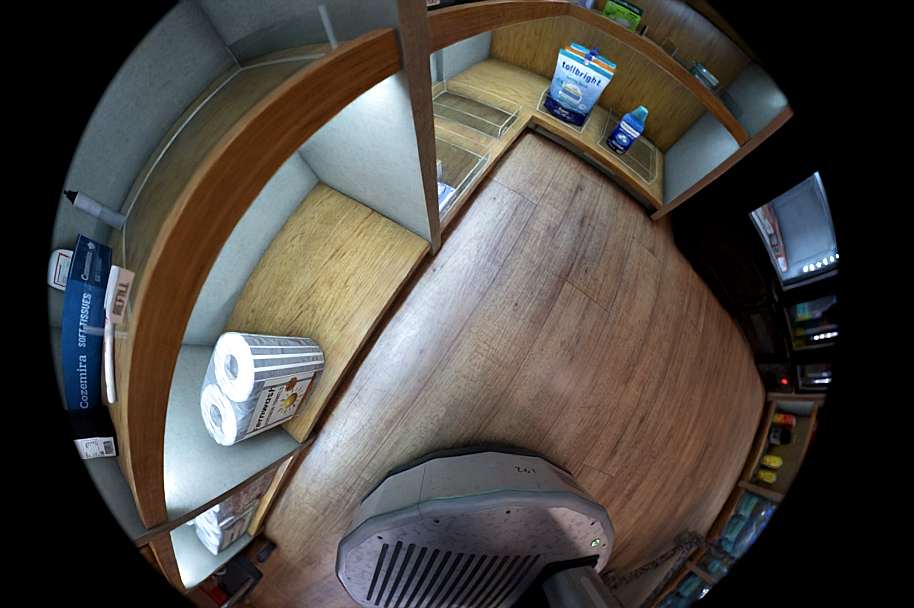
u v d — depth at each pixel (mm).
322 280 502
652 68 326
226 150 71
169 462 118
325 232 526
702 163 338
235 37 93
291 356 348
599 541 218
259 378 255
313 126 113
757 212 246
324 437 517
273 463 314
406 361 558
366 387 546
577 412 521
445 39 133
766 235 241
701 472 407
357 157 327
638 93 464
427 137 235
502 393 539
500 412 529
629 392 523
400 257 508
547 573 201
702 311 560
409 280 597
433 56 531
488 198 642
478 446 474
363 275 502
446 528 250
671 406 500
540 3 152
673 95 352
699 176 354
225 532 202
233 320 485
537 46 545
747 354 499
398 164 289
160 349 73
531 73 680
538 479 317
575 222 627
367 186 421
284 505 456
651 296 578
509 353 558
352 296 493
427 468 392
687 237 531
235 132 71
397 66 127
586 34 377
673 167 513
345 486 486
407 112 185
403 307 584
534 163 671
